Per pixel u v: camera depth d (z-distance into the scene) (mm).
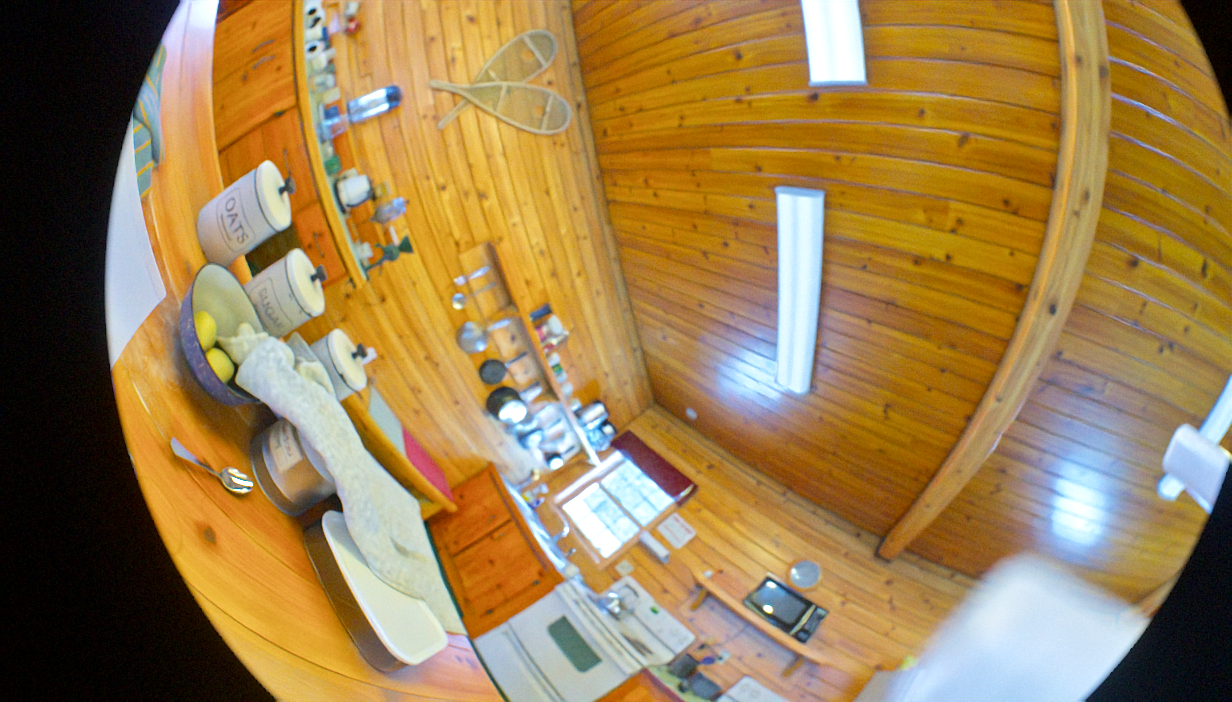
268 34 407
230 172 507
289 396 204
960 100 811
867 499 1970
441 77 1559
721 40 1368
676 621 1706
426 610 260
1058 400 822
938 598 1378
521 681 931
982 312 1047
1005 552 1119
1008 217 846
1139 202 374
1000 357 1029
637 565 2218
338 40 957
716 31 1358
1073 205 542
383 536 298
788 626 1400
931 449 1445
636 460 3095
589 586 2050
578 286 2778
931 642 1084
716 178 1811
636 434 3504
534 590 1542
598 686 972
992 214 892
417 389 1948
